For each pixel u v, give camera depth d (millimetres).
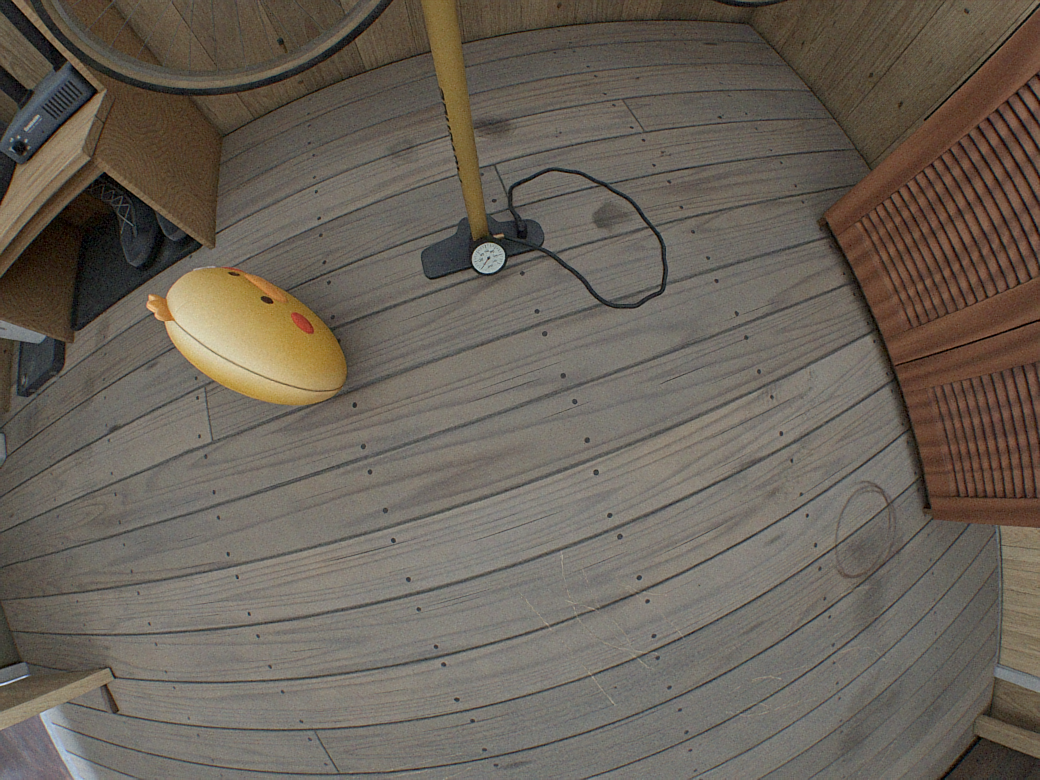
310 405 713
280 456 686
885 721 531
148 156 535
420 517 674
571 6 877
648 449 695
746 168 833
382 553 654
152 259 762
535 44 921
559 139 836
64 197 404
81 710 477
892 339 670
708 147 843
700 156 835
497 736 576
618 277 763
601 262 769
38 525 611
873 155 827
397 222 787
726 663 605
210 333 408
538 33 935
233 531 651
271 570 638
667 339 737
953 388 526
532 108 859
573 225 786
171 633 590
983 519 457
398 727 576
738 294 759
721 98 889
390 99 871
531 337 736
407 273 762
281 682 585
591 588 644
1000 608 562
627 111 862
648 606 635
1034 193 249
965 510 509
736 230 792
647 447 696
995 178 314
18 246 389
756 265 775
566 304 750
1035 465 331
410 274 762
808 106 907
